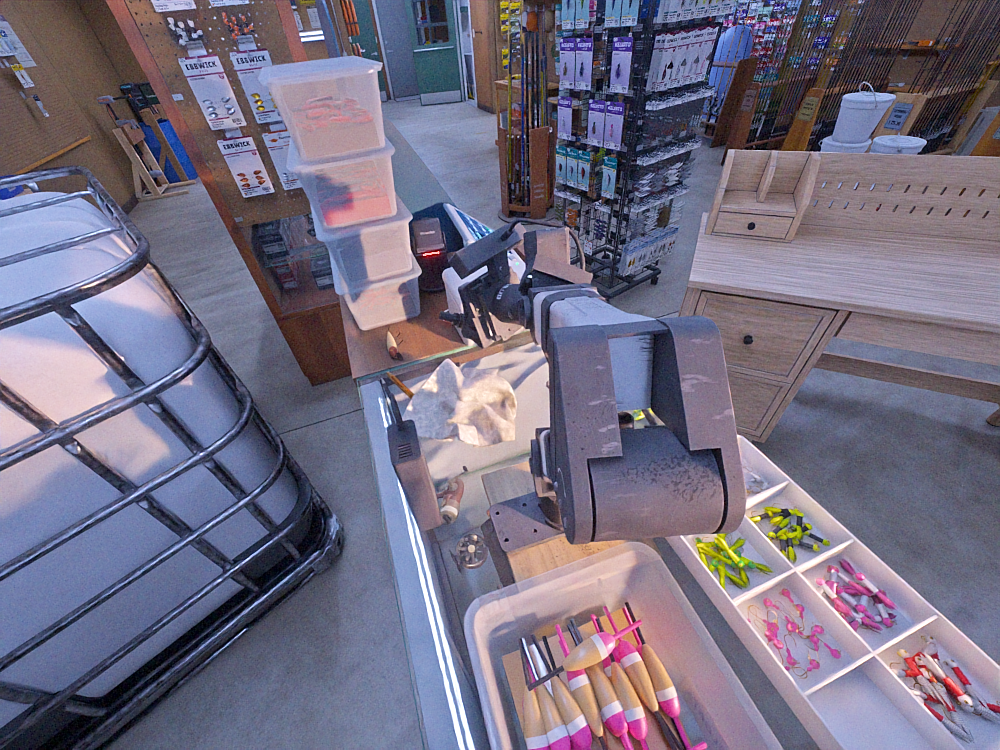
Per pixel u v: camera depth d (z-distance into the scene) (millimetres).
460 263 501
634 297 2601
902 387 1864
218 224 4276
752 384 1463
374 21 9150
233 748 1104
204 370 936
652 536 217
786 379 1389
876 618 439
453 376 730
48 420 718
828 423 1747
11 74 3566
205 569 1115
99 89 5020
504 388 710
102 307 746
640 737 323
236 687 1208
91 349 733
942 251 1308
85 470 805
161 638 1115
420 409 737
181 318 907
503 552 519
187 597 1114
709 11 1667
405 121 7812
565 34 3862
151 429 858
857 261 1304
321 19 1025
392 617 1316
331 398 2120
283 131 1441
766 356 1373
